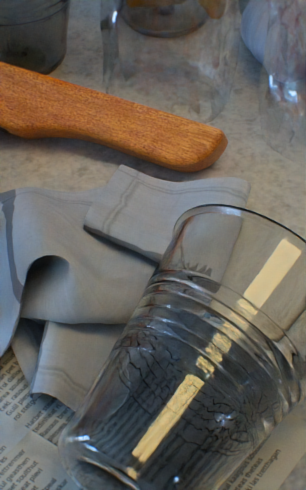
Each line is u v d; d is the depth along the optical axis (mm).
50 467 377
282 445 385
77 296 391
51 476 375
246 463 379
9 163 499
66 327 401
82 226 442
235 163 500
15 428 390
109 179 491
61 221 434
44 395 401
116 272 422
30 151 506
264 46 527
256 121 523
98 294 398
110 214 436
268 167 498
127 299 408
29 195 460
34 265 416
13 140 512
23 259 393
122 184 461
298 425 392
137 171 478
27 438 386
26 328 420
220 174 494
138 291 414
